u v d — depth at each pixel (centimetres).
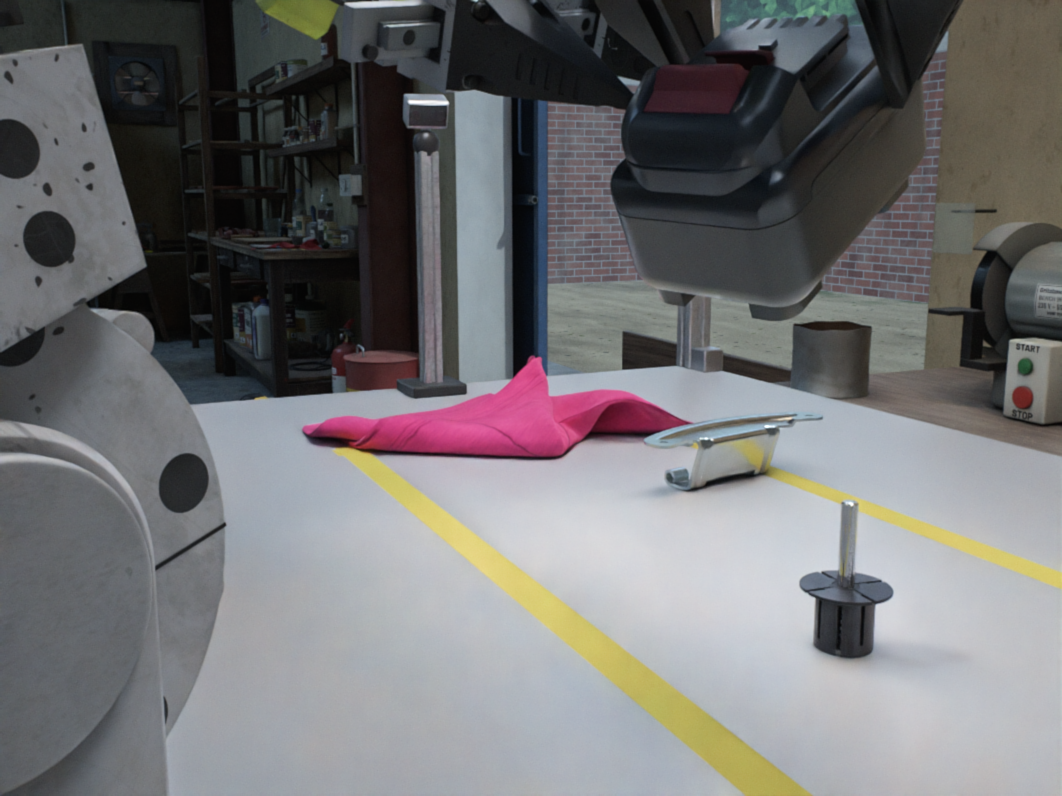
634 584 58.2
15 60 12.5
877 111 37.3
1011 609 54.8
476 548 64.1
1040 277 125.9
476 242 406.4
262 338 537.3
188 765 40.1
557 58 40.6
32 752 13.2
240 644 50.7
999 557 62.5
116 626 14.0
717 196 35.5
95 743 14.3
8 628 12.8
